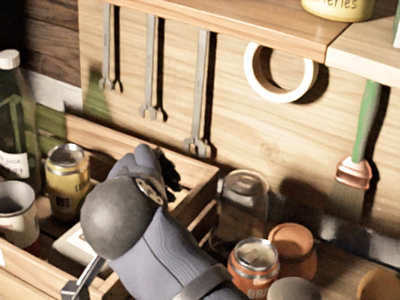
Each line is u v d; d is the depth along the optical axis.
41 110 0.987
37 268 0.695
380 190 0.855
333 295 0.849
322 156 0.881
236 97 0.911
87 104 1.089
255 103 0.899
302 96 0.851
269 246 0.767
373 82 0.750
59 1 1.029
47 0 1.043
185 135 1.001
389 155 0.821
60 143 1.007
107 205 0.484
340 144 0.855
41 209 0.958
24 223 0.802
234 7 0.603
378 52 0.536
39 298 0.730
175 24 0.905
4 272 0.755
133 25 0.947
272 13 0.596
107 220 0.482
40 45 1.108
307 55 0.554
